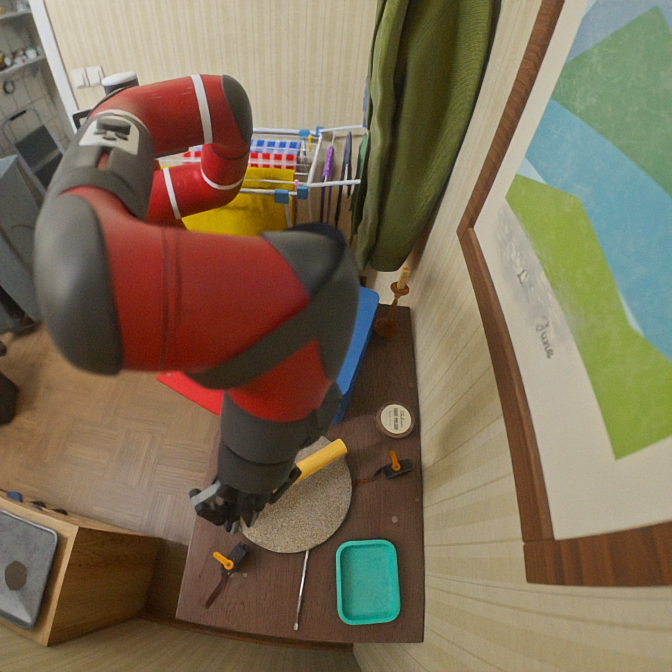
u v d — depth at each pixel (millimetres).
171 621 888
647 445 143
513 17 312
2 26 1343
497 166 355
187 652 684
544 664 176
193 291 149
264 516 498
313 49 996
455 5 357
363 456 581
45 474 1159
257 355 182
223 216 1134
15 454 1184
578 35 194
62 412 1340
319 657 801
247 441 242
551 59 237
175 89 361
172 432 1350
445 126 501
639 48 138
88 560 659
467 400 430
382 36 373
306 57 1021
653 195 148
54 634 492
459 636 311
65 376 1454
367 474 562
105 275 127
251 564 459
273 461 255
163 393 1457
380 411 611
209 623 398
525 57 267
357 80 1078
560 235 245
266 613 416
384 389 667
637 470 146
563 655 162
